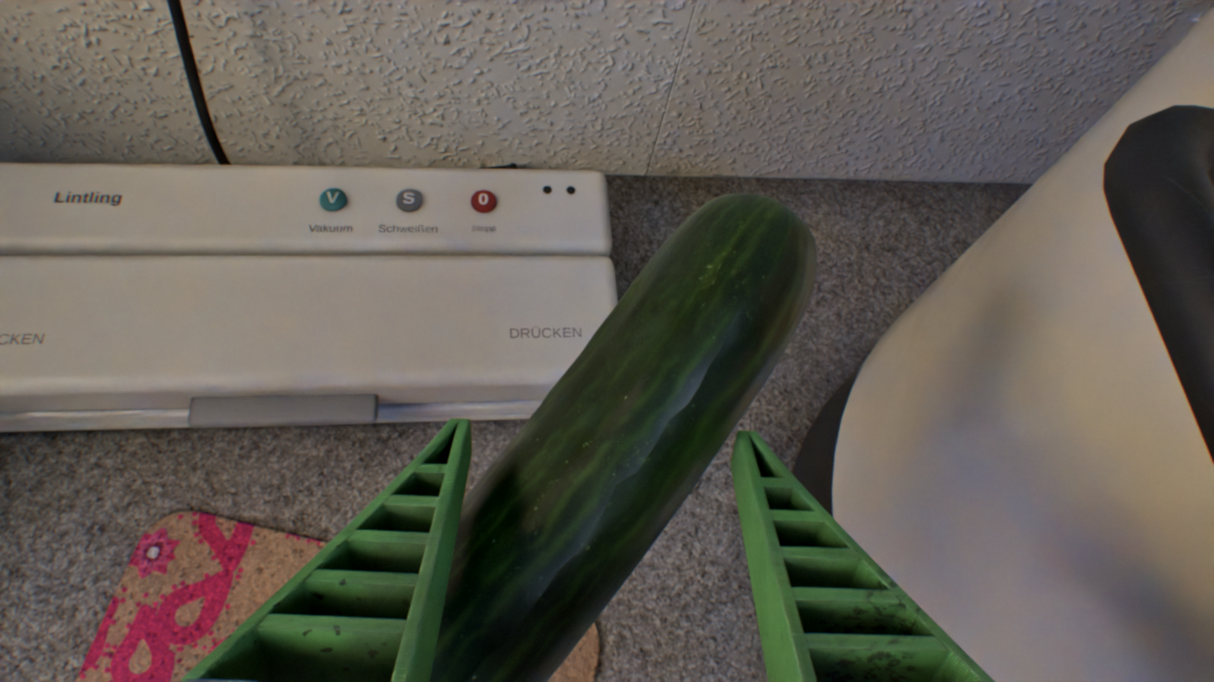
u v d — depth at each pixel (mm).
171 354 414
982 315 284
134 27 438
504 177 492
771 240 152
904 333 370
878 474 340
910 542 309
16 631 411
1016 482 246
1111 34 500
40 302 417
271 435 476
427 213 473
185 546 438
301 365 421
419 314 443
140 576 428
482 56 480
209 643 418
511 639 142
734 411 154
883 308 574
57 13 425
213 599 428
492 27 460
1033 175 641
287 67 475
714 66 502
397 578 122
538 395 455
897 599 124
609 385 152
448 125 534
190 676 104
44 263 427
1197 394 132
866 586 131
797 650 114
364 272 450
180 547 438
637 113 538
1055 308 238
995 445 257
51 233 436
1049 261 249
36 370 401
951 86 535
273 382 417
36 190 447
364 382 424
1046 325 240
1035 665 248
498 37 467
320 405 427
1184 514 186
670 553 475
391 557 130
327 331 431
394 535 130
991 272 293
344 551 128
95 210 446
